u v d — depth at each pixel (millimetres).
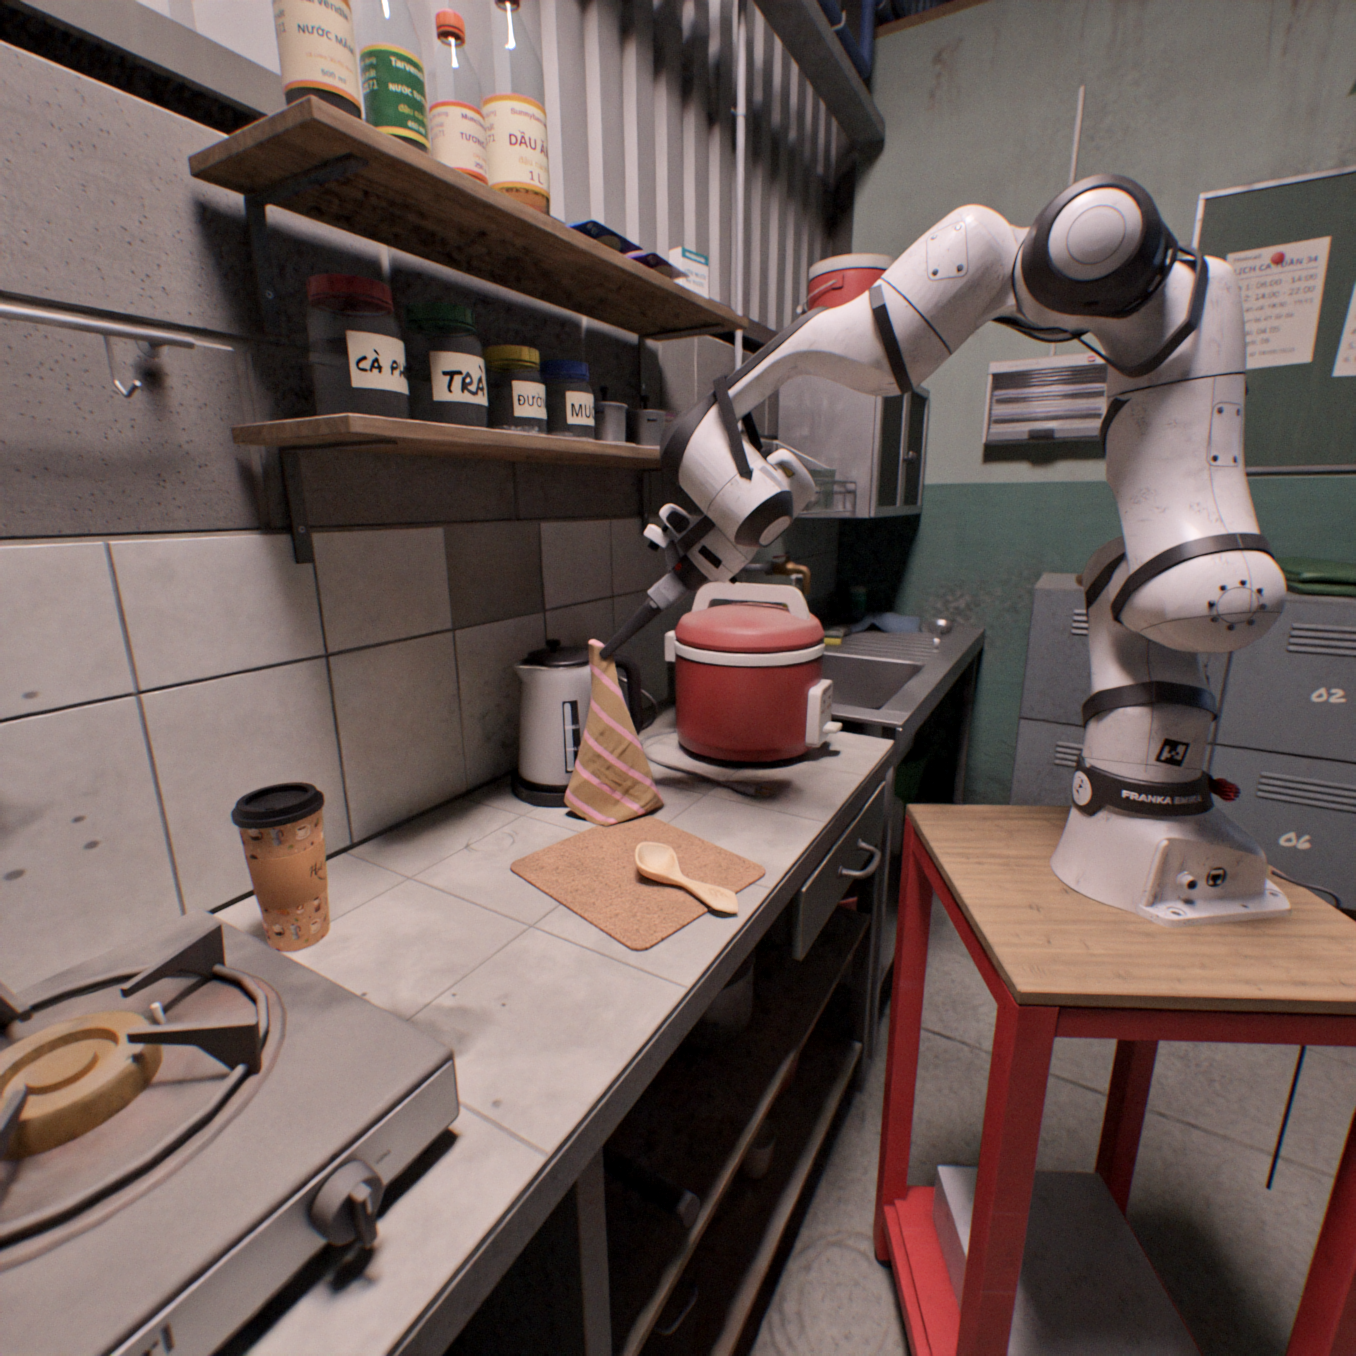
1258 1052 1590
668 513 906
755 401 806
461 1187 464
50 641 626
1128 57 1878
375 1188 412
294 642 821
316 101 575
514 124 824
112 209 635
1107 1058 1576
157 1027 443
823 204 2334
